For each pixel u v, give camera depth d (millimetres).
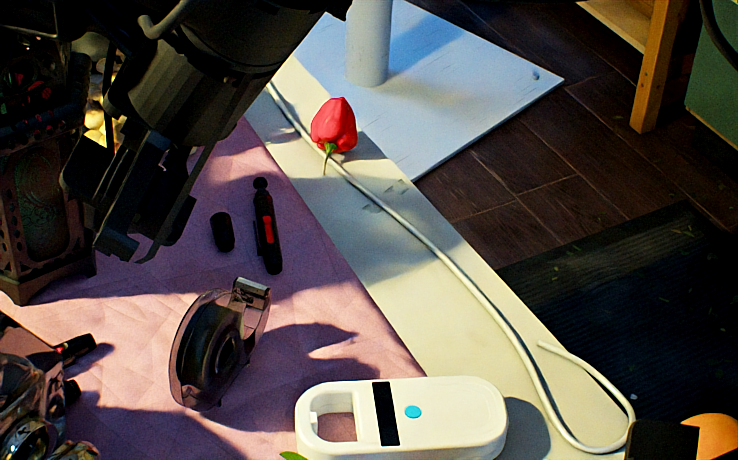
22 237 807
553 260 2235
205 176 959
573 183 2428
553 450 756
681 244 2287
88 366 794
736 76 2279
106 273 865
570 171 2459
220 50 480
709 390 1993
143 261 514
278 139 1002
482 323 843
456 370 807
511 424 772
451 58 2751
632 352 2057
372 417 742
